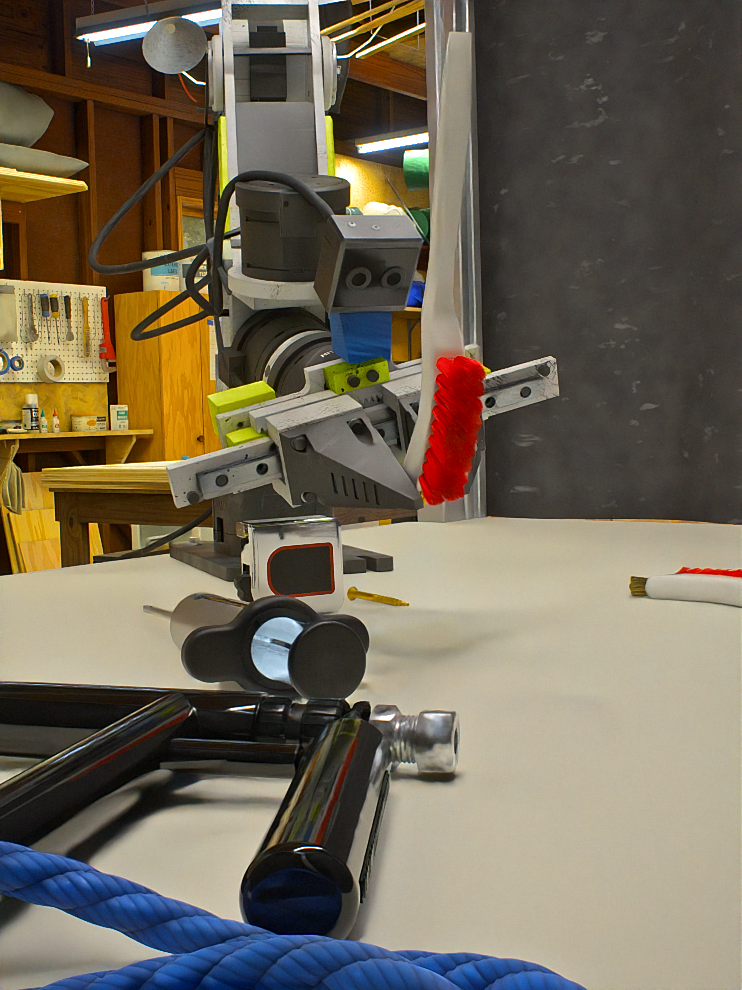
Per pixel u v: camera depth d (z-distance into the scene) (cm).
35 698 44.3
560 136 139.5
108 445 598.5
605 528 129.1
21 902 32.0
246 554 77.0
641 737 46.6
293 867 27.7
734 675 56.9
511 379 66.6
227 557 101.8
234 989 24.0
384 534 129.4
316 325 72.9
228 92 84.5
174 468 61.4
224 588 91.3
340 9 492.5
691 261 132.7
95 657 65.7
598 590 85.0
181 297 86.4
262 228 69.7
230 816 38.7
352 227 62.1
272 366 69.6
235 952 24.3
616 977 26.9
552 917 30.2
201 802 40.2
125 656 65.8
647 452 137.8
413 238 62.5
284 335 71.6
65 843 33.0
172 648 67.7
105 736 37.7
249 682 53.7
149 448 599.6
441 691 55.4
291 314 74.8
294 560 77.1
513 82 142.0
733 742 45.5
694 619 72.2
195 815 38.9
